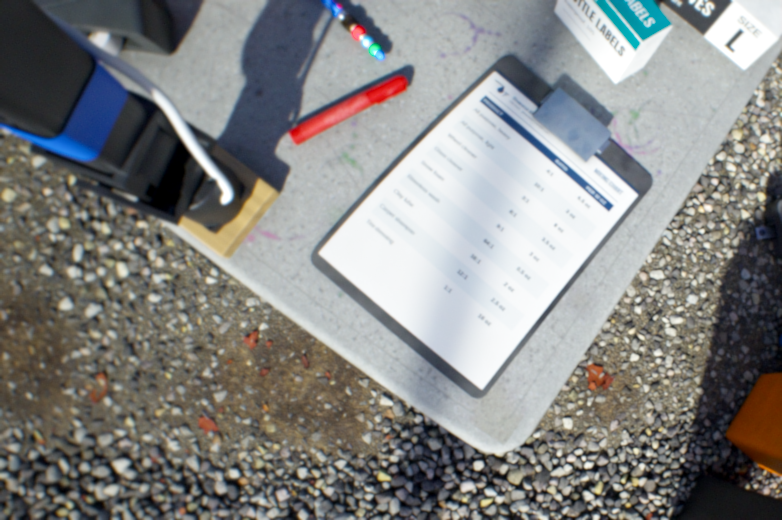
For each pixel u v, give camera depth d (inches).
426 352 17.81
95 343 36.53
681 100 21.55
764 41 20.41
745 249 56.21
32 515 34.76
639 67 20.65
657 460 52.98
